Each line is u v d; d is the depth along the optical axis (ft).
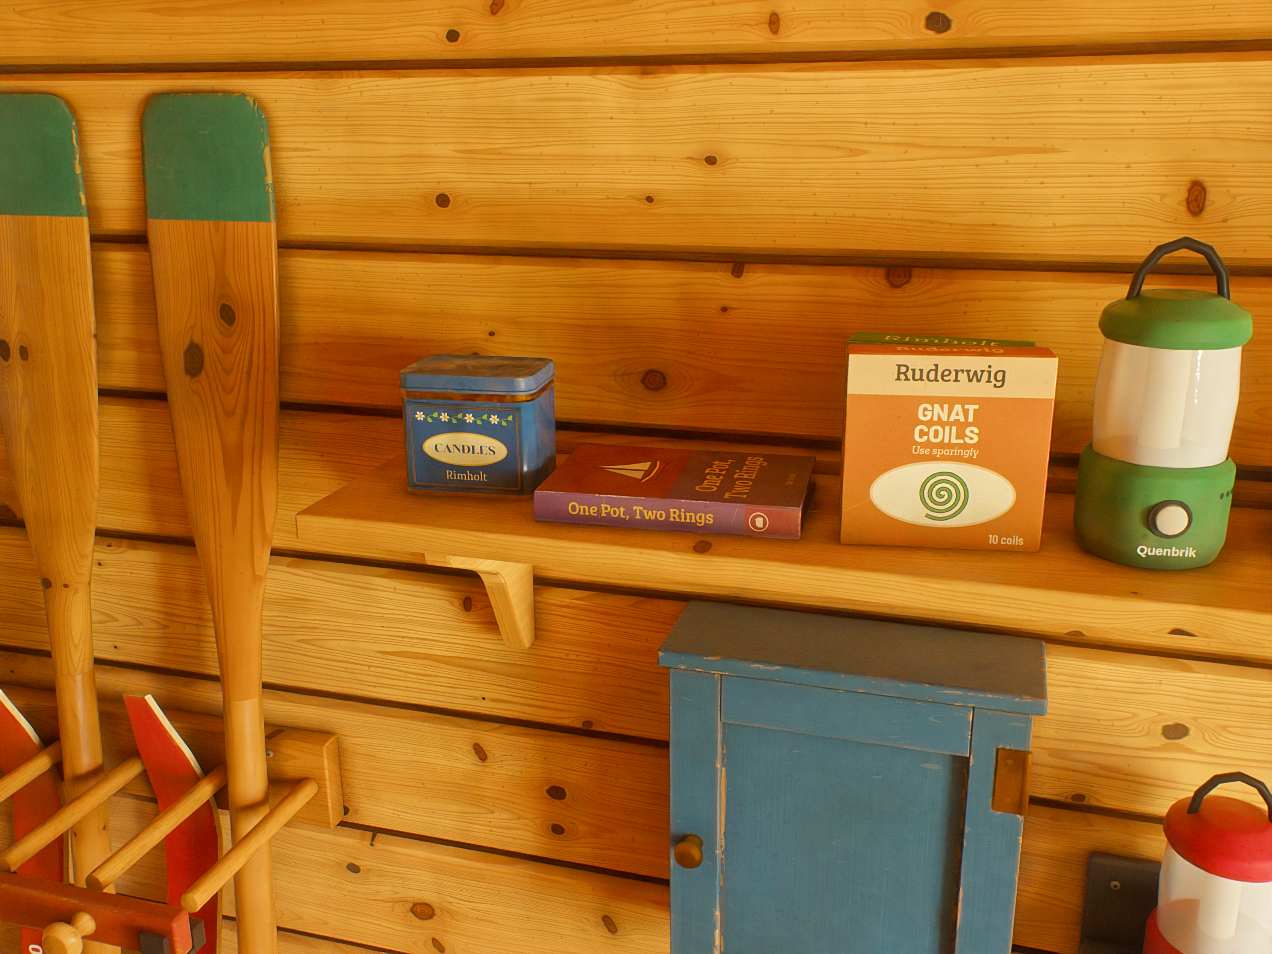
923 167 2.680
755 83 2.733
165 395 3.549
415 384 2.743
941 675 2.734
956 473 2.406
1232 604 2.179
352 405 3.326
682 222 2.878
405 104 2.997
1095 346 2.686
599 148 2.885
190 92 3.164
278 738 3.641
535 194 2.967
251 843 3.341
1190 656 2.874
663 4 2.743
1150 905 3.000
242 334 3.235
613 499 2.580
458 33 2.904
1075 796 3.016
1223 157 2.503
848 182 2.737
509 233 3.017
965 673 2.742
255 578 3.395
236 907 3.656
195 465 3.368
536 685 3.397
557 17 2.823
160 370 3.459
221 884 3.209
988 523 2.429
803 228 2.798
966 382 2.347
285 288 3.257
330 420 3.347
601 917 3.573
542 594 3.307
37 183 3.324
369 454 3.336
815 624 3.003
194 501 3.398
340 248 3.234
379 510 2.720
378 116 3.028
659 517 2.564
